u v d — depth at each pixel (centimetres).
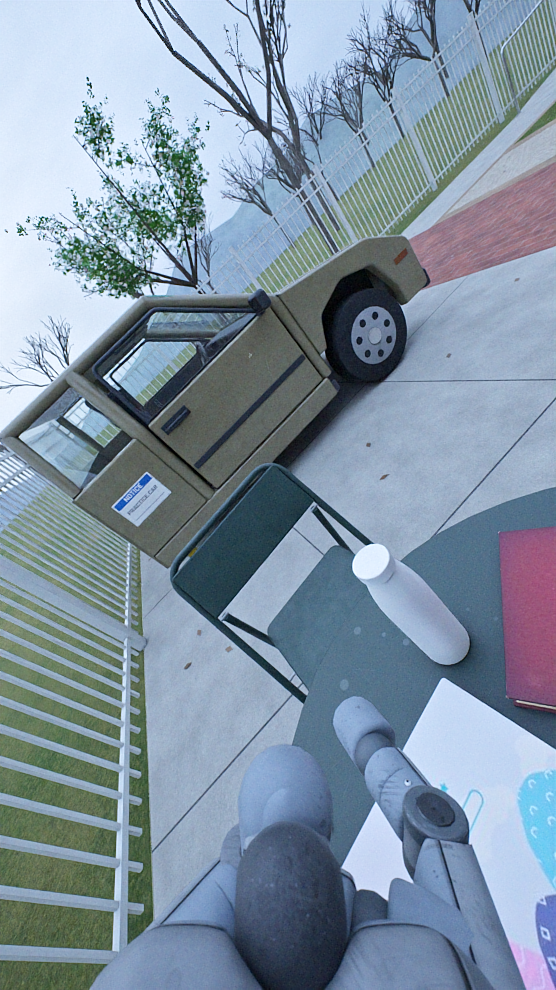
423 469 169.3
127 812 133.1
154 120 504.3
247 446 229.2
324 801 8.4
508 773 30.5
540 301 197.5
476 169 511.9
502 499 131.1
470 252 314.2
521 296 213.4
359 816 36.8
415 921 9.1
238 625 94.3
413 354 255.5
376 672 45.7
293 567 184.3
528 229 268.3
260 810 8.1
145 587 292.5
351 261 222.5
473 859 10.9
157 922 9.3
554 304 187.5
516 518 47.1
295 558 188.2
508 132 535.8
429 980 5.4
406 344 274.4
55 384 191.5
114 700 173.7
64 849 109.4
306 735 46.2
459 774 32.5
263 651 158.9
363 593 89.9
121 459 203.0
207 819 123.6
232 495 95.4
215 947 5.9
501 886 26.7
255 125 704.2
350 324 235.1
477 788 31.1
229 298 205.8
